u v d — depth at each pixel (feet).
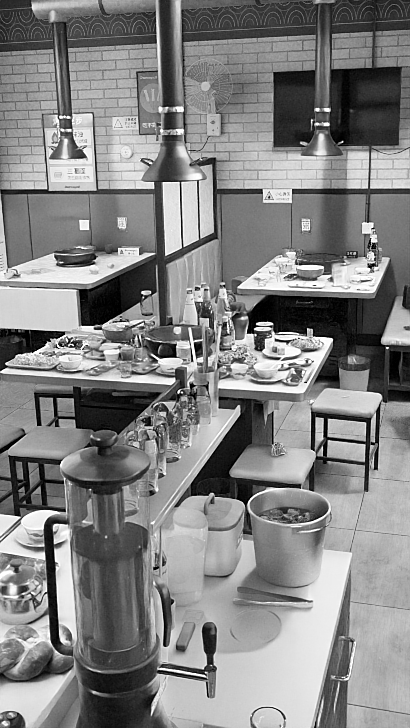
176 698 4.961
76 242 24.179
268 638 5.511
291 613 5.783
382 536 12.306
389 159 21.050
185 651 5.399
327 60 18.378
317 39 18.315
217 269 22.445
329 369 19.443
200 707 4.879
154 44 21.901
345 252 22.033
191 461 5.515
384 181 21.231
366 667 9.388
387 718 8.584
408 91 20.458
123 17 21.928
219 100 21.087
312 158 21.580
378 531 12.458
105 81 22.564
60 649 4.402
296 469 11.197
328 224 21.949
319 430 16.547
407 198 21.189
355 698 8.892
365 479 13.736
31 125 23.540
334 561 6.446
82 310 20.844
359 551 11.898
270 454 11.645
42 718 4.586
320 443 14.517
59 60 20.219
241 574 6.296
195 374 6.249
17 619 6.075
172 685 5.076
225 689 5.028
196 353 12.719
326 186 21.681
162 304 18.838
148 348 13.535
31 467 15.124
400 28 20.105
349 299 19.215
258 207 22.354
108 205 23.567
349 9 20.306
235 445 12.410
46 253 24.559
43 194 24.046
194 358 6.251
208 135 22.032
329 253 22.162
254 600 5.951
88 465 3.889
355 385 18.259
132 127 22.698
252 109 21.658
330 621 5.679
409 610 10.448
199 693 4.999
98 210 23.698
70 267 21.378
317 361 12.564
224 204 22.597
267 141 21.792
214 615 5.783
